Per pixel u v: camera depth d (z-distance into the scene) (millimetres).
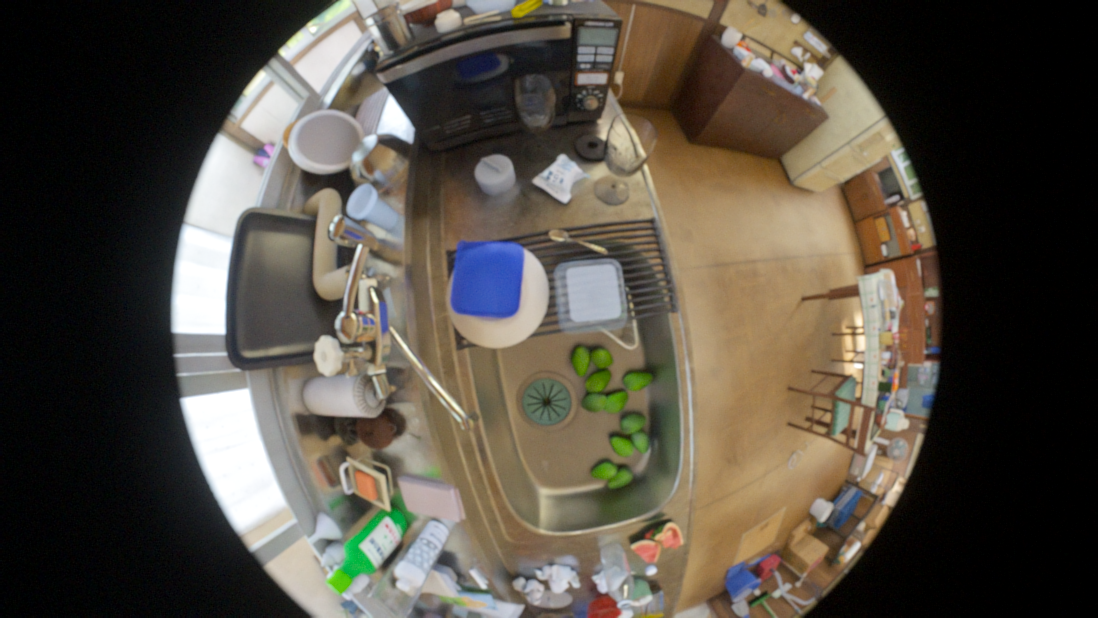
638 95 1321
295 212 294
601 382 639
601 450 682
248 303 205
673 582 461
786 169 1382
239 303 185
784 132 996
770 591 780
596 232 521
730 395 1330
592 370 697
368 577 237
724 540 1245
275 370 266
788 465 1273
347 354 289
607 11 220
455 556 373
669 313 521
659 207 528
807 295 1366
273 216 245
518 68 335
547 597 456
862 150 490
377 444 350
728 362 1343
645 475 638
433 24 219
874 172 843
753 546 1222
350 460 342
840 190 1444
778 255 1384
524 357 700
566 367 698
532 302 496
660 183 1411
